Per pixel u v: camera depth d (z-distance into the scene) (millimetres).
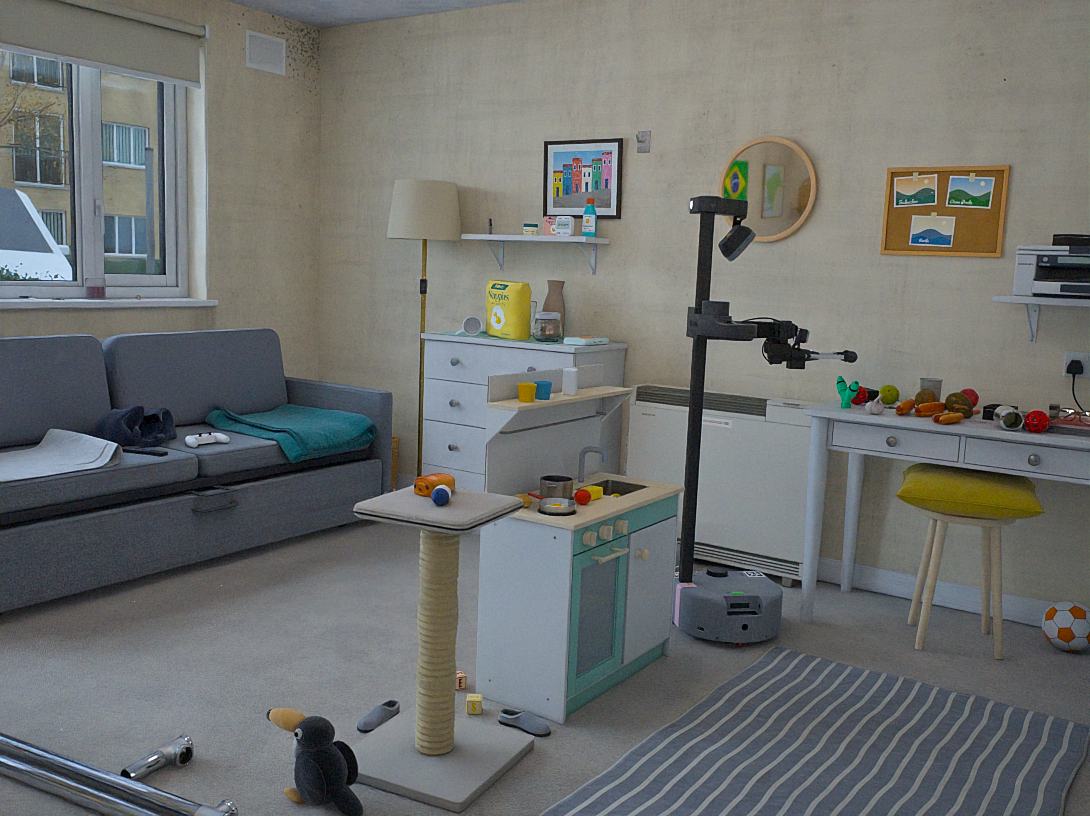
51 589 3222
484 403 4245
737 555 3957
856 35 3663
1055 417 3318
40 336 3776
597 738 2535
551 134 4434
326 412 4461
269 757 2371
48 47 3990
